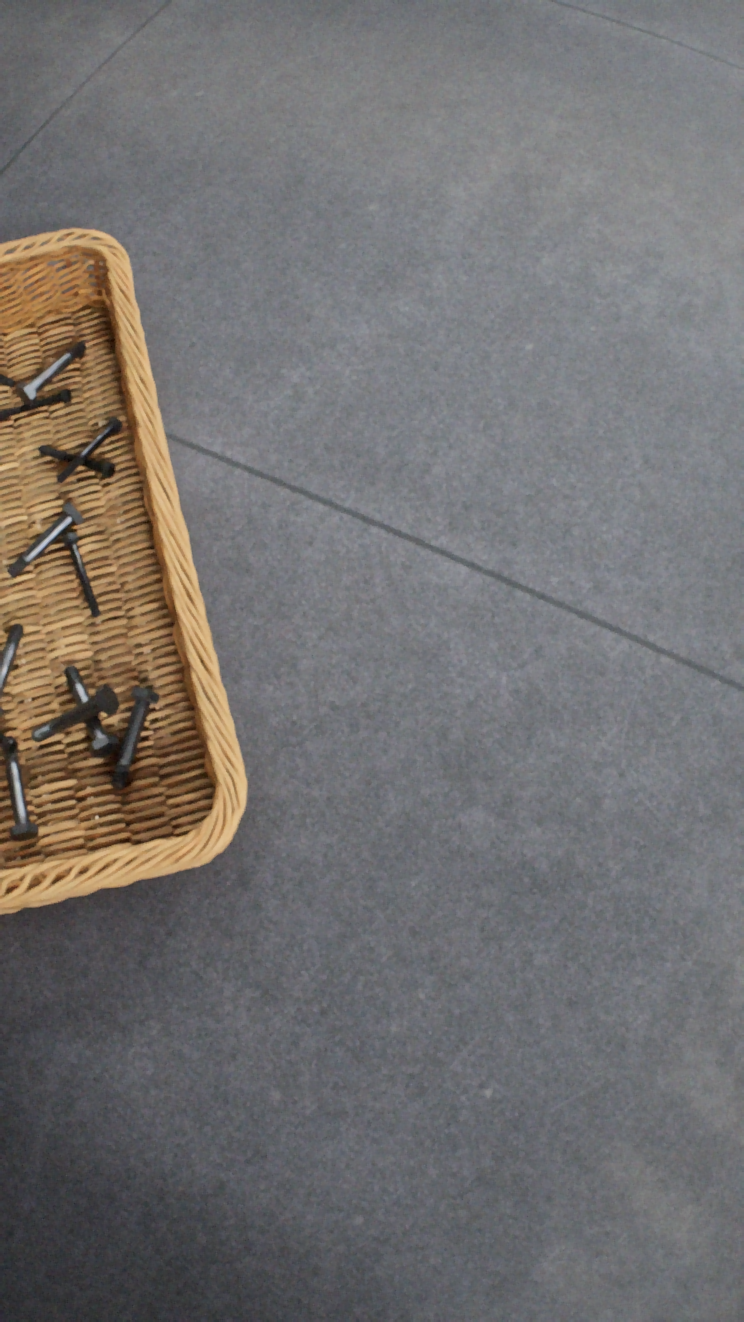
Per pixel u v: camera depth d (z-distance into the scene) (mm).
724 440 907
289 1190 705
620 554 870
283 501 889
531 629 849
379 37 1101
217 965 763
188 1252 687
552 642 845
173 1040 744
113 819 784
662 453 902
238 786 714
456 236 986
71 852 774
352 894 781
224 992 757
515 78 1072
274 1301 673
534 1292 673
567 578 863
